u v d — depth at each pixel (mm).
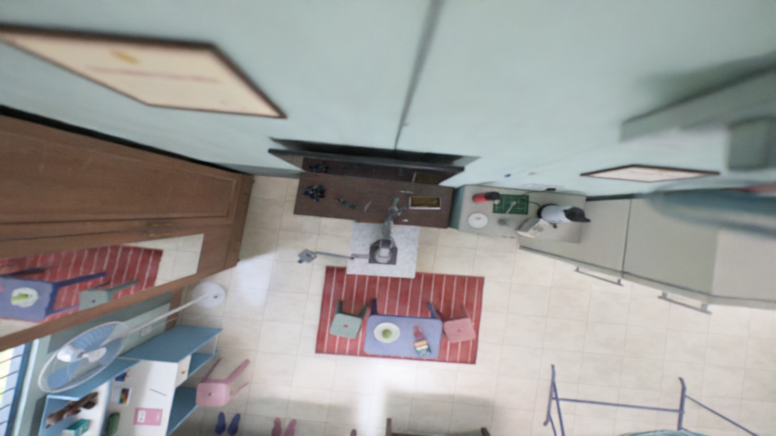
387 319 1988
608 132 570
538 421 2341
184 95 568
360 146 916
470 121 583
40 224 937
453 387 2356
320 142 914
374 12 288
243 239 2419
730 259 971
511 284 2398
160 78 493
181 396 2243
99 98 669
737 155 355
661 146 486
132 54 413
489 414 2345
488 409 2347
